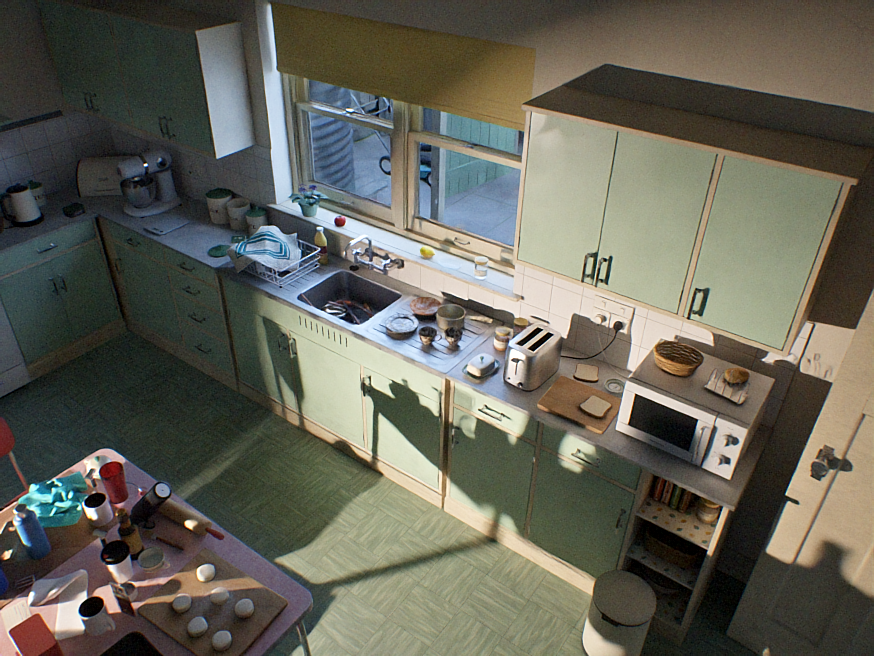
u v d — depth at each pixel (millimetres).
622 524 2975
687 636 3133
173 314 4517
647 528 3028
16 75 4310
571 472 3016
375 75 3434
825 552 2641
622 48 2592
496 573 3389
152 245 4272
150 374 4597
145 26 3721
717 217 2370
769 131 2386
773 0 2244
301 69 3705
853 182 2070
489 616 3202
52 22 4228
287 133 4060
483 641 3102
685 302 2583
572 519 3146
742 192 2285
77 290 4572
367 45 3381
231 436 4135
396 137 3594
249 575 2488
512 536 3454
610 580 2919
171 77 3785
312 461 3978
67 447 4045
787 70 2309
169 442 4088
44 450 4023
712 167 2306
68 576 2470
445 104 3266
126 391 4455
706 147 2274
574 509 3109
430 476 3646
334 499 3753
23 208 4267
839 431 2390
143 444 4072
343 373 3693
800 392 2783
